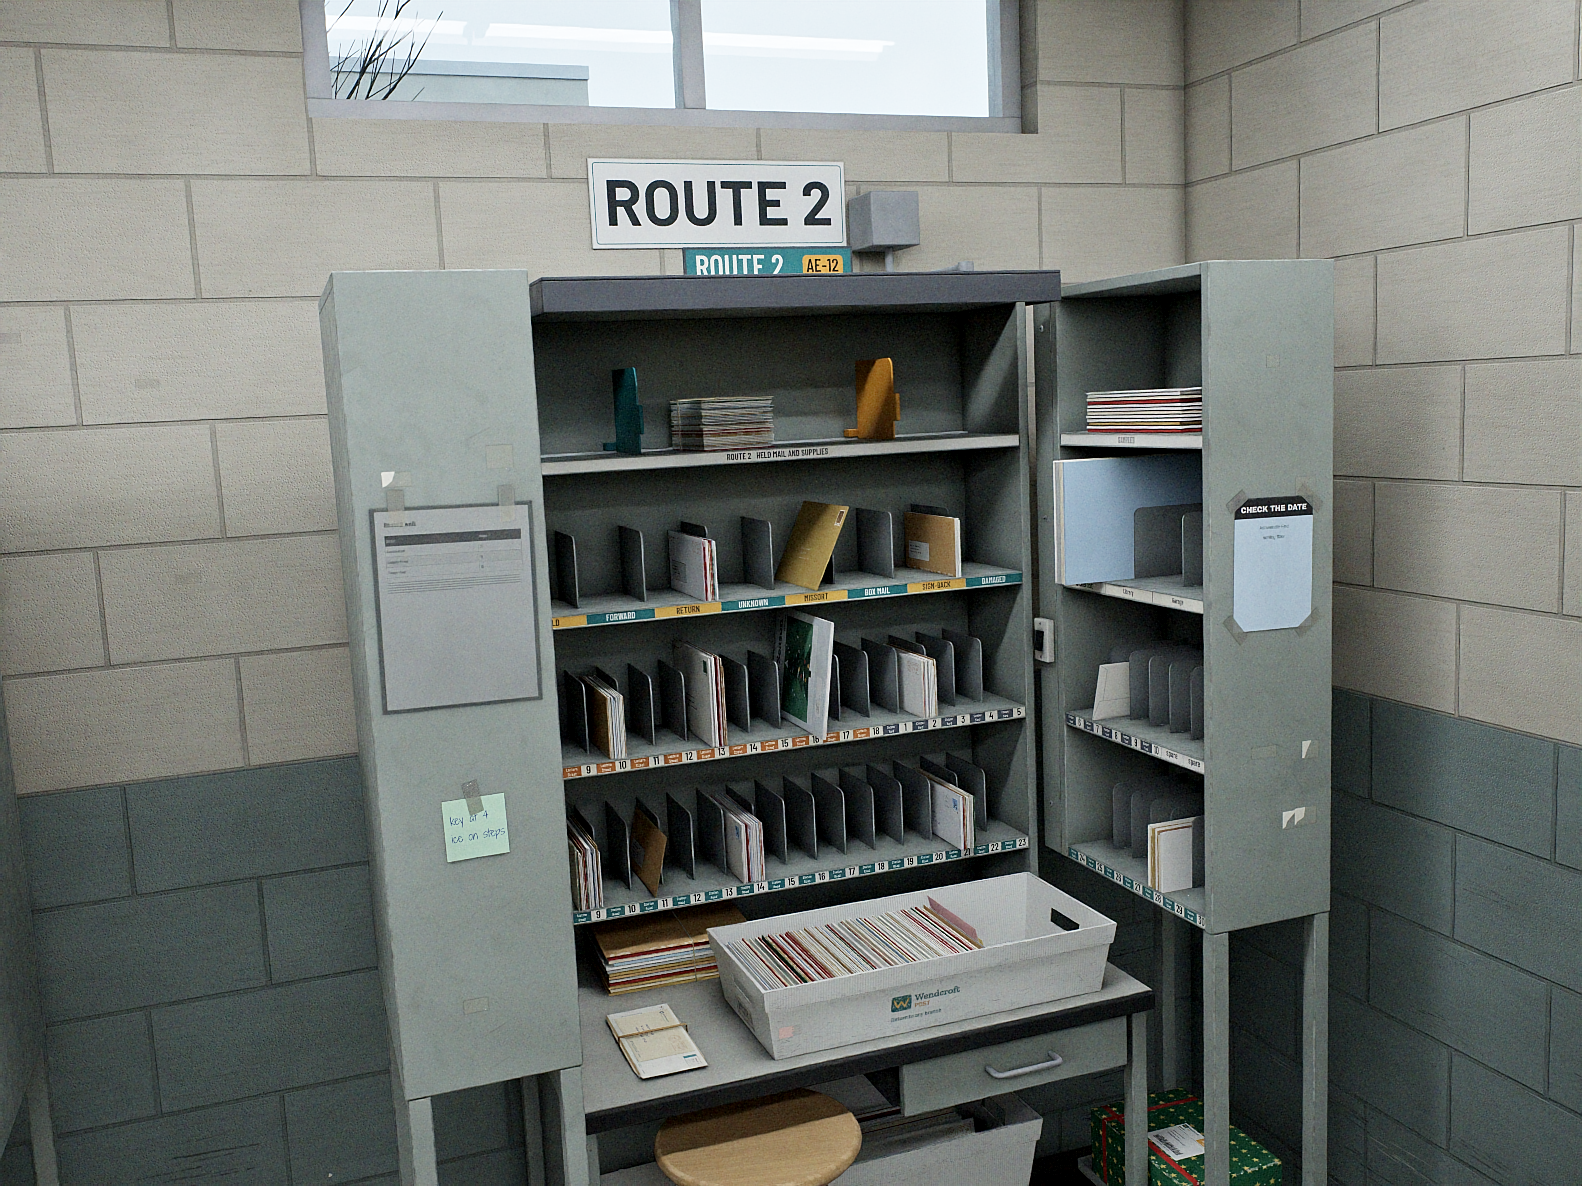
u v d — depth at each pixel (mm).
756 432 2463
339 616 2471
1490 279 2256
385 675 1764
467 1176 2667
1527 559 2238
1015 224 2840
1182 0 2914
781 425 2704
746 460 2451
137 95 2271
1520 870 2307
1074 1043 2385
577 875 2434
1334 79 2535
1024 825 2748
